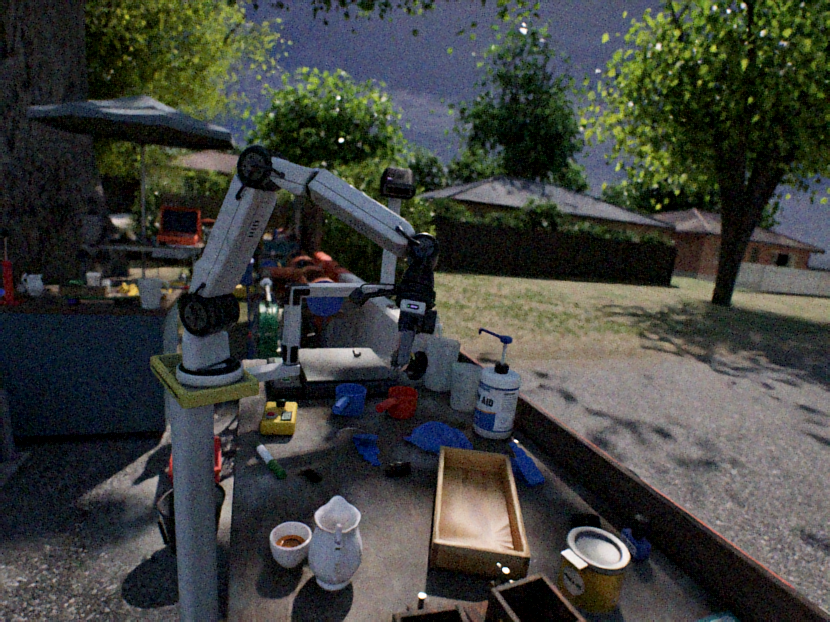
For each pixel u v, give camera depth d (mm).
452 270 13014
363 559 675
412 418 1191
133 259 9147
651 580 681
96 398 2311
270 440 999
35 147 5748
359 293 733
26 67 5534
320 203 788
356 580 633
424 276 719
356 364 1390
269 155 765
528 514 826
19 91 5556
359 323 3554
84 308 2209
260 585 604
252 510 759
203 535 1085
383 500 828
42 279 5921
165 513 1699
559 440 1023
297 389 1229
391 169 1104
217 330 880
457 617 511
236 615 553
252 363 1474
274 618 555
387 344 2835
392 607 593
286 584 612
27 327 2125
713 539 662
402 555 692
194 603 1107
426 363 698
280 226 10093
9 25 5375
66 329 2188
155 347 2356
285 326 1087
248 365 1451
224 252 815
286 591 600
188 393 831
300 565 649
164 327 2391
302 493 822
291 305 1064
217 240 814
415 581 642
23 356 2147
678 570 706
